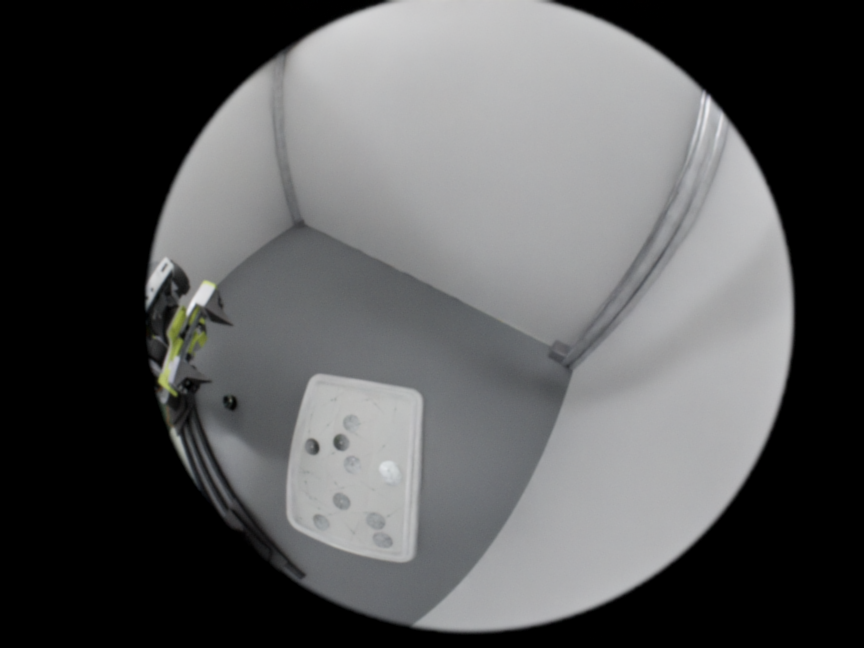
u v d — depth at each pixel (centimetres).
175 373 7.4
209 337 38.2
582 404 35.1
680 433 10.3
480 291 55.9
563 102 19.8
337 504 25.1
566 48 11.8
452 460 35.8
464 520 27.9
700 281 15.1
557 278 42.1
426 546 23.1
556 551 12.2
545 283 44.5
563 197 31.1
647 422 15.7
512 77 19.6
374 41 16.6
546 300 47.2
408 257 61.3
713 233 13.0
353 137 39.8
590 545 9.6
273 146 48.3
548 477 28.6
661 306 23.0
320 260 67.2
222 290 51.5
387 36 15.6
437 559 21.3
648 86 10.3
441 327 55.6
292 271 62.4
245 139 33.0
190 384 9.9
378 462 33.0
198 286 41.9
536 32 11.0
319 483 26.9
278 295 54.8
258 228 64.7
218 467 16.6
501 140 29.0
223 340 39.7
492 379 48.1
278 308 51.7
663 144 15.8
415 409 40.2
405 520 25.6
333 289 59.3
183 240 26.9
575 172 27.2
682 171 15.9
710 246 13.6
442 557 21.7
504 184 34.7
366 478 30.4
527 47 14.1
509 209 37.6
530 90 20.4
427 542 23.8
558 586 6.8
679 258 20.9
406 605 10.8
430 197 44.0
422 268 61.4
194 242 33.4
